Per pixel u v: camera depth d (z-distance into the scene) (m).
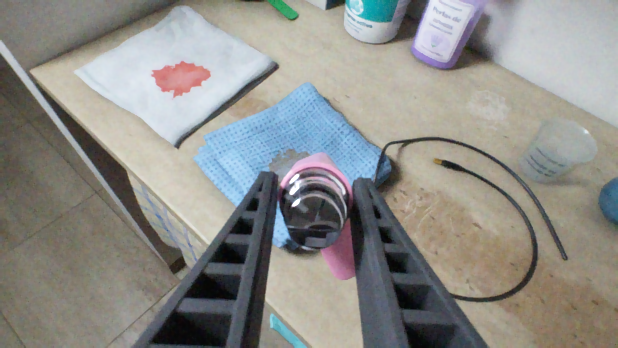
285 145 0.445
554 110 0.546
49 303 1.143
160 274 1.217
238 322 0.059
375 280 0.071
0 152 1.426
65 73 0.511
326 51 0.580
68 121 0.602
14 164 1.402
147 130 0.468
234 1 0.634
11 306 1.131
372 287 0.071
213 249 0.073
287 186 0.100
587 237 0.432
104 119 0.472
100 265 1.219
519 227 0.432
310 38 0.595
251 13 0.619
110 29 0.565
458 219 0.432
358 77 0.553
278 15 0.622
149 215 0.647
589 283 0.400
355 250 0.093
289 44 0.583
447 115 0.524
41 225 1.278
